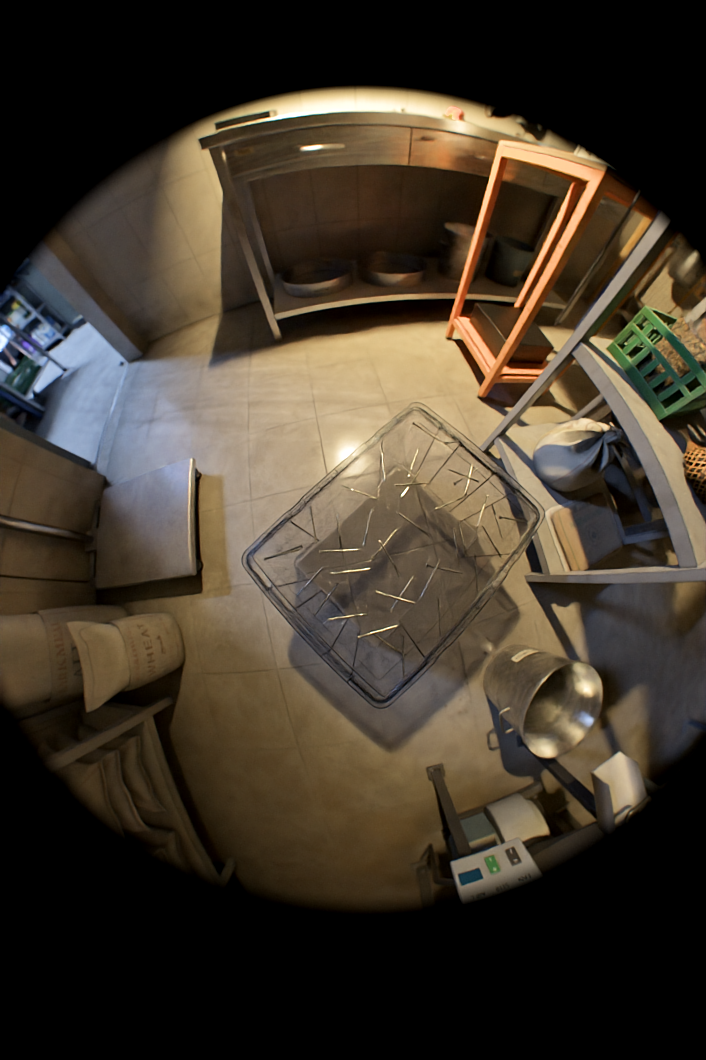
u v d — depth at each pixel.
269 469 0.827
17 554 0.387
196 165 0.414
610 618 0.624
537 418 0.887
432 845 0.370
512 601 0.672
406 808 0.458
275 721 0.569
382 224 0.905
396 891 0.303
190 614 0.672
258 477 0.819
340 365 0.978
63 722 0.333
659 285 0.910
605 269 1.058
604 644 0.596
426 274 1.017
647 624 0.596
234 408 0.922
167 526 0.676
